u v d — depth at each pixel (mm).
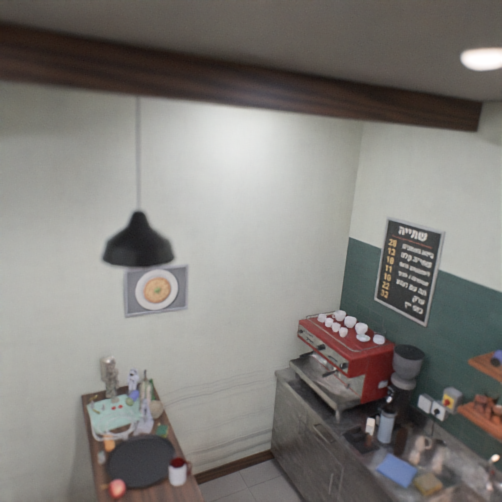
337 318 3200
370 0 806
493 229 2239
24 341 2354
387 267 2950
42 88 2069
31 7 1012
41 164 2157
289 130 2798
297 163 2899
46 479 2645
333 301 3427
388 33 1029
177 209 2574
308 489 3013
